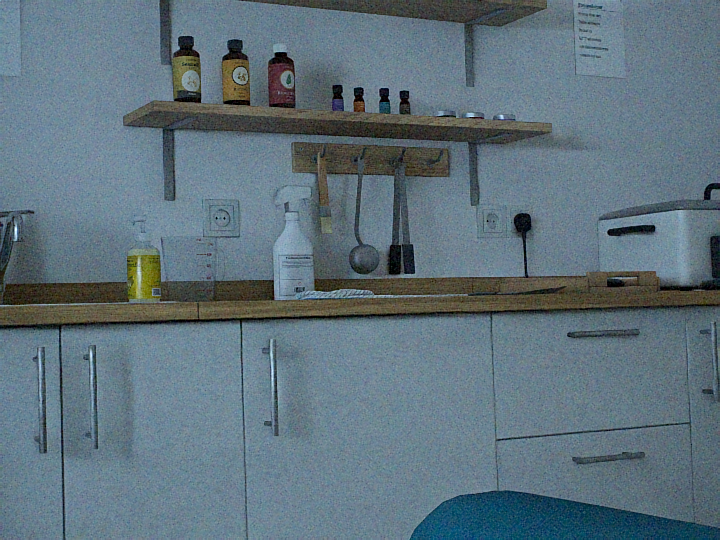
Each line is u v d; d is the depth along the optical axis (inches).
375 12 118.94
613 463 101.77
